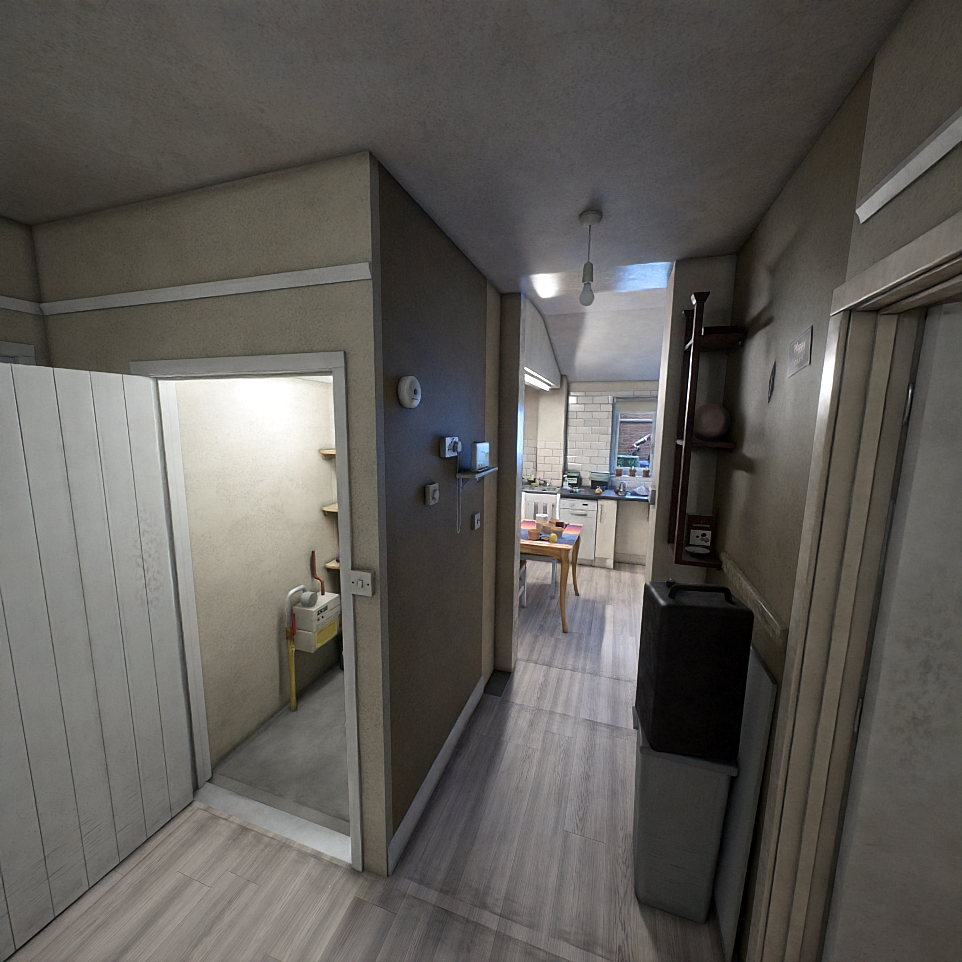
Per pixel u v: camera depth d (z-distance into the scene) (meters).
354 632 1.485
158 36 0.872
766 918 1.170
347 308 1.325
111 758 1.593
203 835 1.763
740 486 1.670
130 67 0.950
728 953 1.349
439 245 1.723
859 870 1.030
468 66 0.937
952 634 0.913
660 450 2.196
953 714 0.934
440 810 1.889
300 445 2.548
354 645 1.489
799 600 1.055
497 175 1.349
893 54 0.829
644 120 1.097
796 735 1.075
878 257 0.838
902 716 0.960
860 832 1.017
